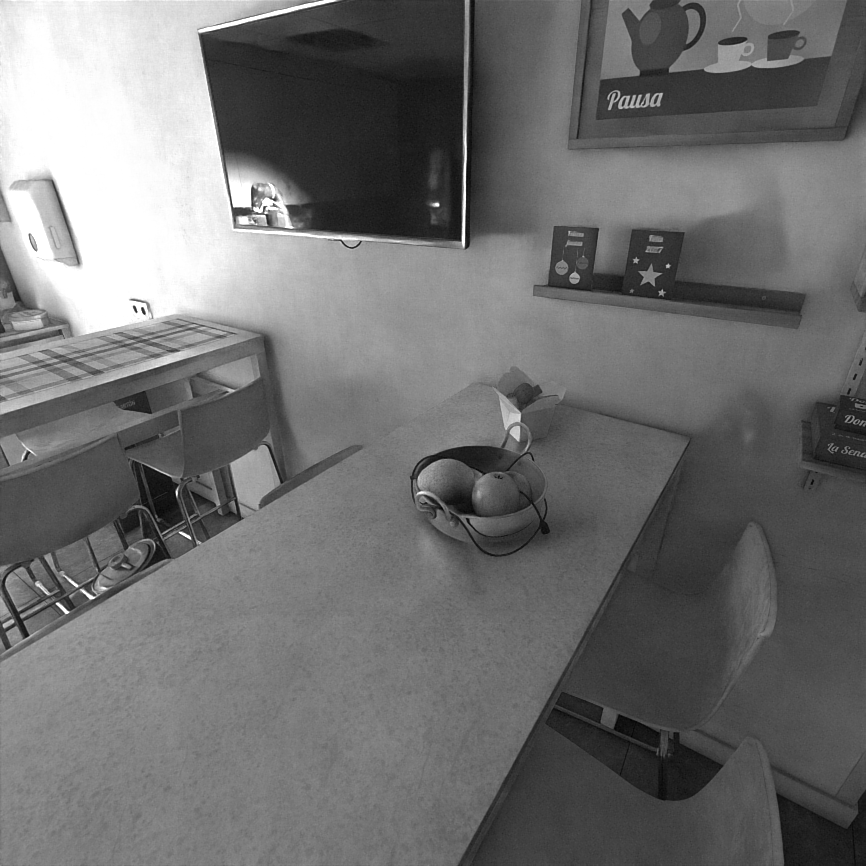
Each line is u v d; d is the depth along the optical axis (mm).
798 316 950
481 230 1344
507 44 1135
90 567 2401
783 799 1499
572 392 1382
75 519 1444
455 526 810
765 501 1214
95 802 516
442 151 1207
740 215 1023
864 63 835
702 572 1379
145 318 2470
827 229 958
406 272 1530
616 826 845
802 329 1041
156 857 474
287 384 2076
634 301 1101
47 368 1663
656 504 992
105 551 2502
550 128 1154
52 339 2992
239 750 562
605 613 1233
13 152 2583
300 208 1524
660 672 1115
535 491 934
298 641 691
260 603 753
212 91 1534
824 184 935
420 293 1532
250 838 487
